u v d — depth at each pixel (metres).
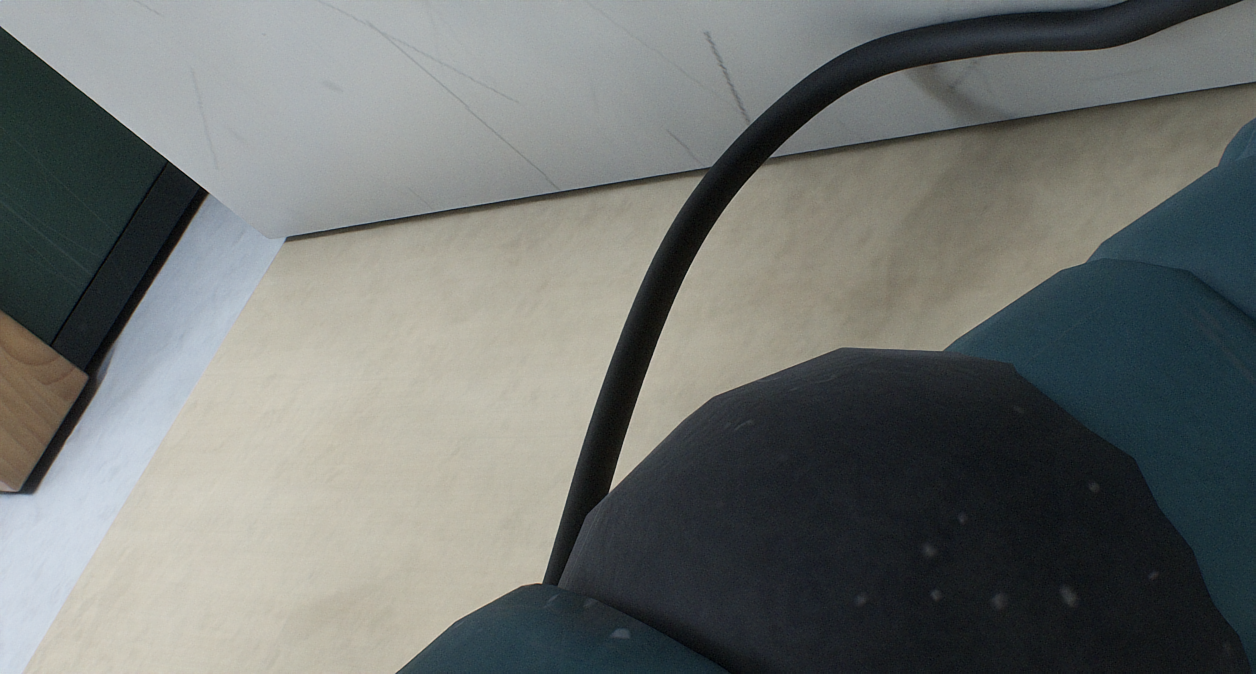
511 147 0.524
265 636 0.513
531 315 0.514
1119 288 0.079
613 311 0.491
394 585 0.487
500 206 0.556
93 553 0.604
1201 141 0.388
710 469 0.075
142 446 0.688
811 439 0.074
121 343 0.749
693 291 0.473
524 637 0.072
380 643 0.477
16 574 0.699
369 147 0.557
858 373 0.077
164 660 0.540
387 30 0.504
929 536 0.071
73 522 0.692
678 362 0.461
